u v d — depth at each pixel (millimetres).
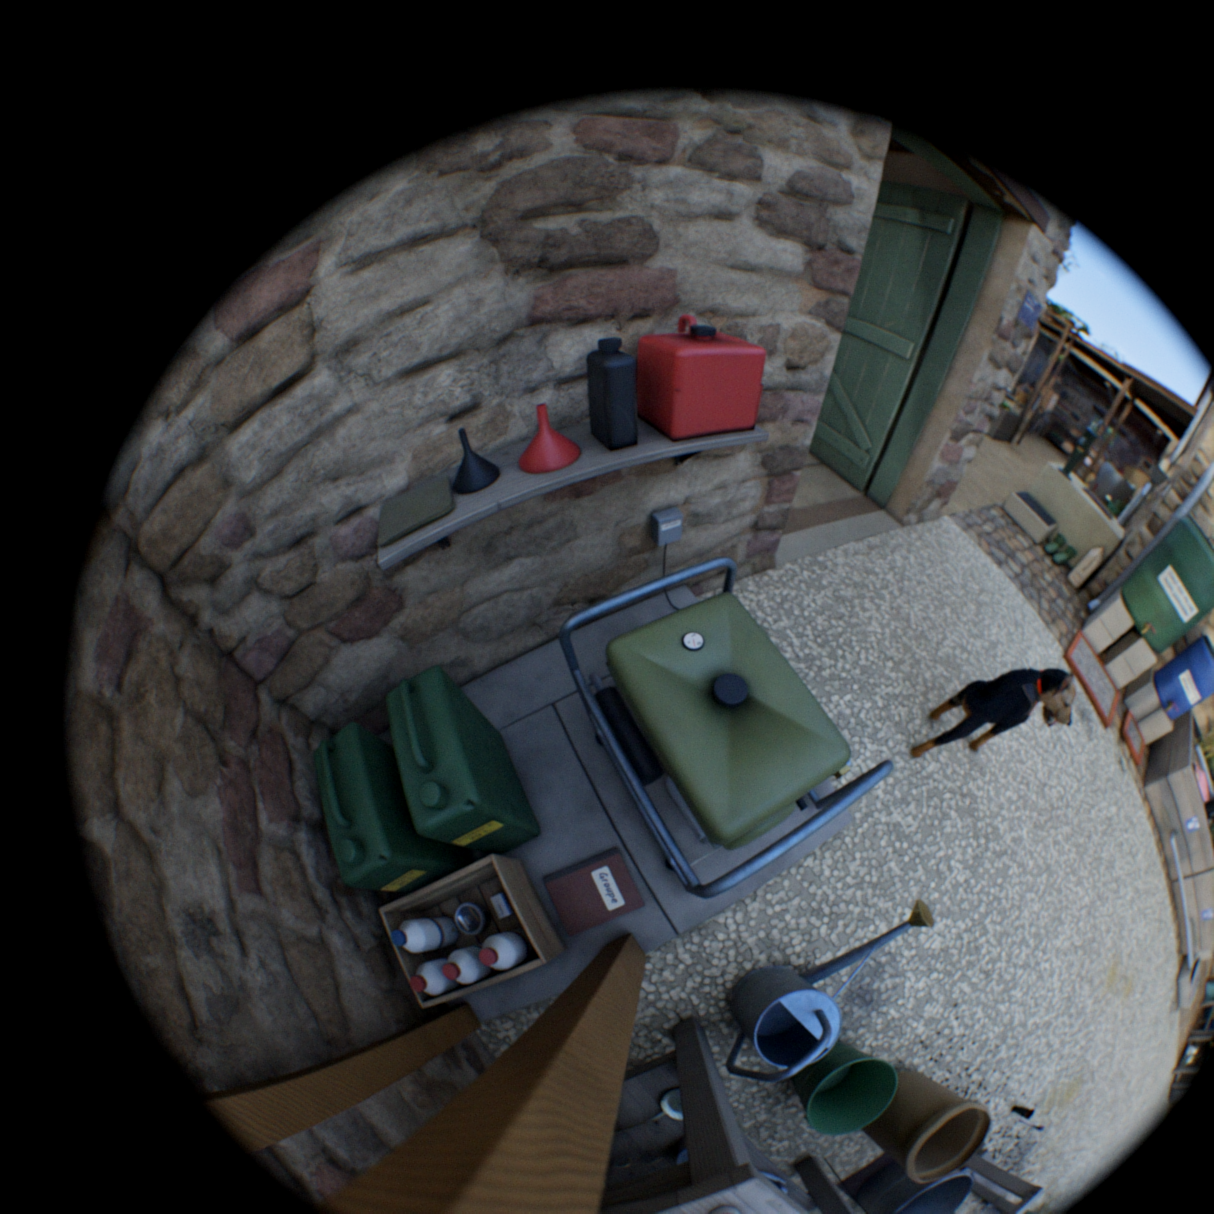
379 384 355
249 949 269
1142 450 2812
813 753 691
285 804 571
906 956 968
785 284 510
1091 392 3187
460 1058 652
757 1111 736
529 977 814
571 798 1034
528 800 1021
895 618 1533
